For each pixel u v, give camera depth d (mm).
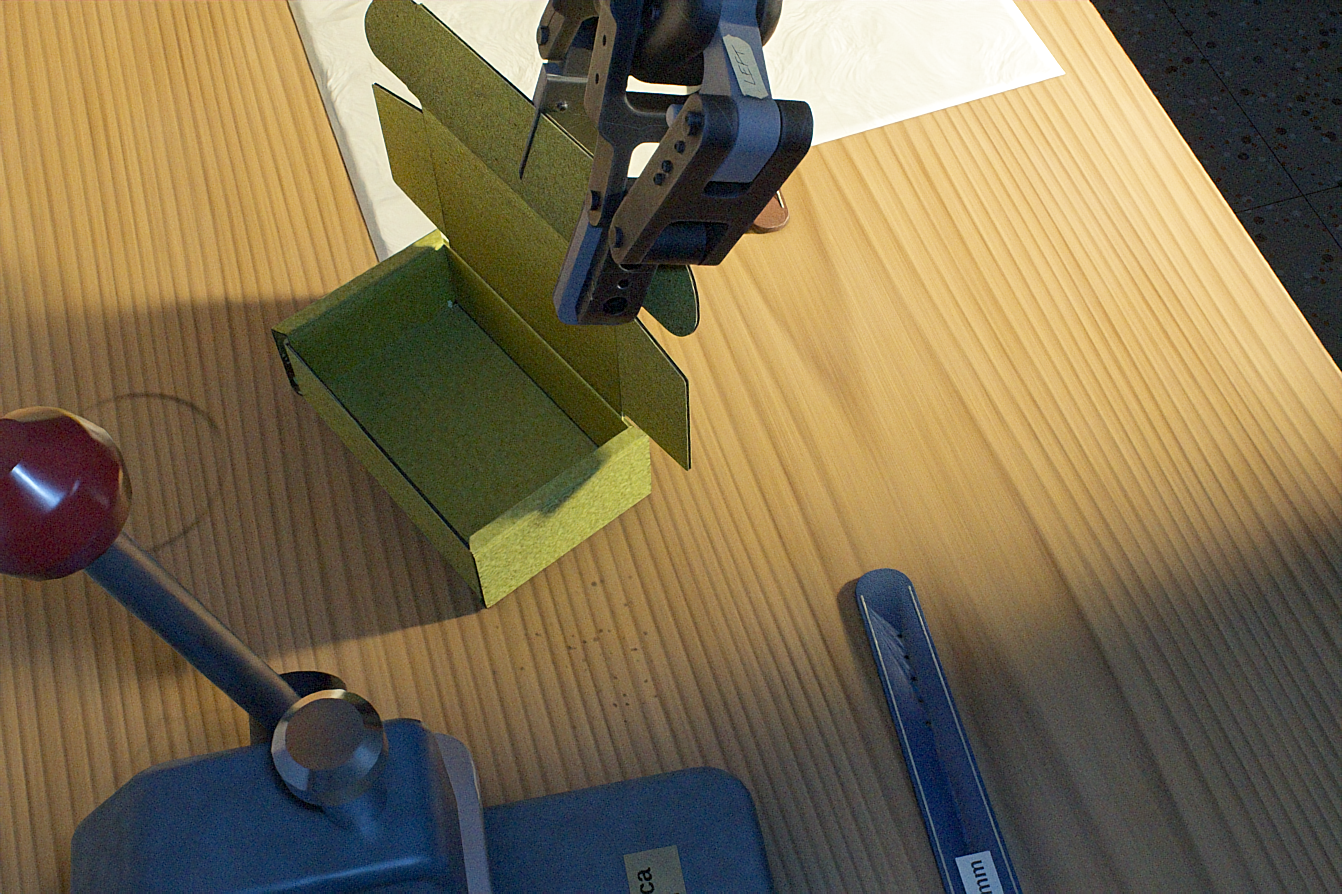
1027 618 476
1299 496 498
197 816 312
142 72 611
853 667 468
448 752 430
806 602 480
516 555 470
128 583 281
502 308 510
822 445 511
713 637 474
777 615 478
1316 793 445
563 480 468
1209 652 469
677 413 443
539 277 469
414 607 482
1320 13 1930
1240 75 1874
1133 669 466
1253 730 455
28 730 462
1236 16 1929
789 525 495
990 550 489
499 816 429
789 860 437
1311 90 1859
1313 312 1679
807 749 454
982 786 445
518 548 468
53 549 254
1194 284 545
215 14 628
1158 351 530
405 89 603
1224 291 543
